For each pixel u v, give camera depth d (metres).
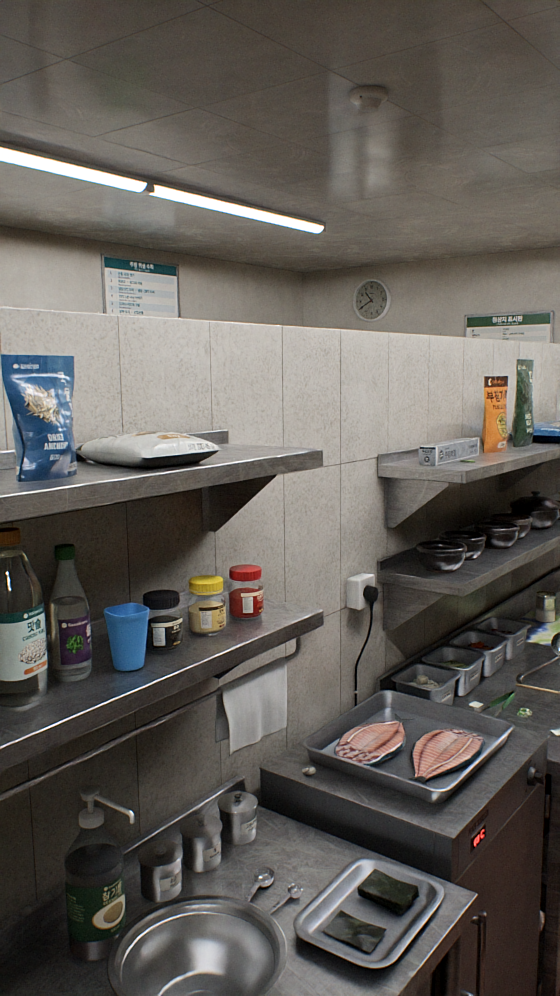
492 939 1.839
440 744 1.946
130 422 1.522
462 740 1.960
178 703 1.697
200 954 1.350
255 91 2.128
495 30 1.762
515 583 3.239
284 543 1.951
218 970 1.335
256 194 3.356
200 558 1.713
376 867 1.596
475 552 2.415
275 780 1.869
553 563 3.601
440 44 1.835
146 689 1.253
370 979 1.321
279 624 1.547
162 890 1.514
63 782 1.467
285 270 5.861
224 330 1.711
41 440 1.150
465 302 5.287
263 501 1.871
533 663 2.735
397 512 2.323
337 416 2.090
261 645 1.482
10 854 1.387
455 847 1.617
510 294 5.100
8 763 1.060
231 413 1.753
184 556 1.673
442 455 2.243
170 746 1.688
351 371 2.125
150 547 1.592
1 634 1.134
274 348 1.854
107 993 1.297
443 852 1.617
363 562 2.261
